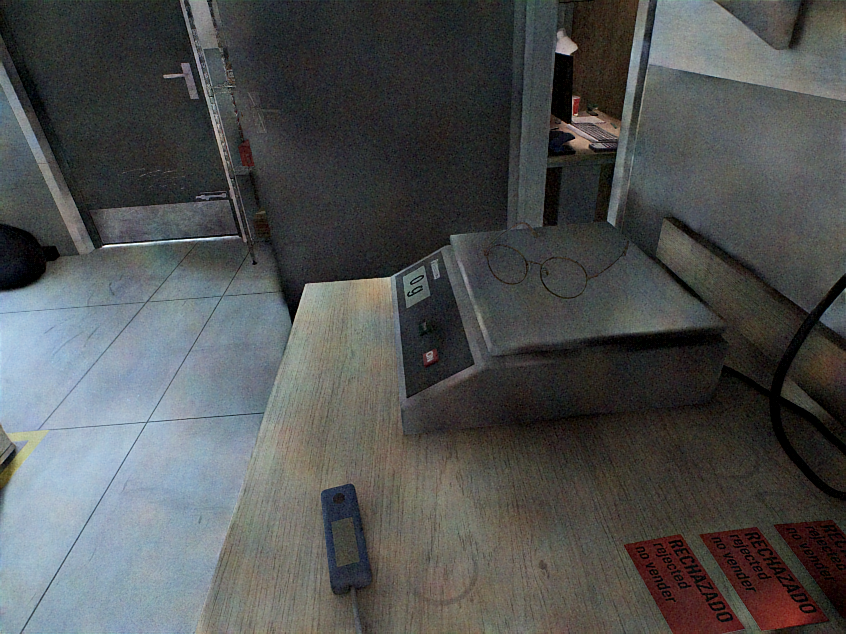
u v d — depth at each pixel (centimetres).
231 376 215.8
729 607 35.7
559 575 38.5
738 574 37.6
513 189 210.7
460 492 45.7
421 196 209.0
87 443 185.8
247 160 294.1
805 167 54.0
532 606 36.7
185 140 321.5
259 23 177.8
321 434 53.2
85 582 138.5
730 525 41.2
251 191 330.2
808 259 54.5
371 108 191.4
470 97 187.9
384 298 78.0
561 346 47.5
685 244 75.2
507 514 43.4
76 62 295.6
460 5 172.5
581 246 65.1
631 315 50.2
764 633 34.2
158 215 346.5
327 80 186.8
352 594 37.3
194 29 247.1
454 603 37.2
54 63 295.3
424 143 197.5
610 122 268.2
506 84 185.1
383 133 196.1
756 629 34.4
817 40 51.3
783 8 52.9
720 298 67.6
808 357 53.2
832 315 52.0
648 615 35.6
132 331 253.7
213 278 301.4
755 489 44.0
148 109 310.8
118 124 314.6
